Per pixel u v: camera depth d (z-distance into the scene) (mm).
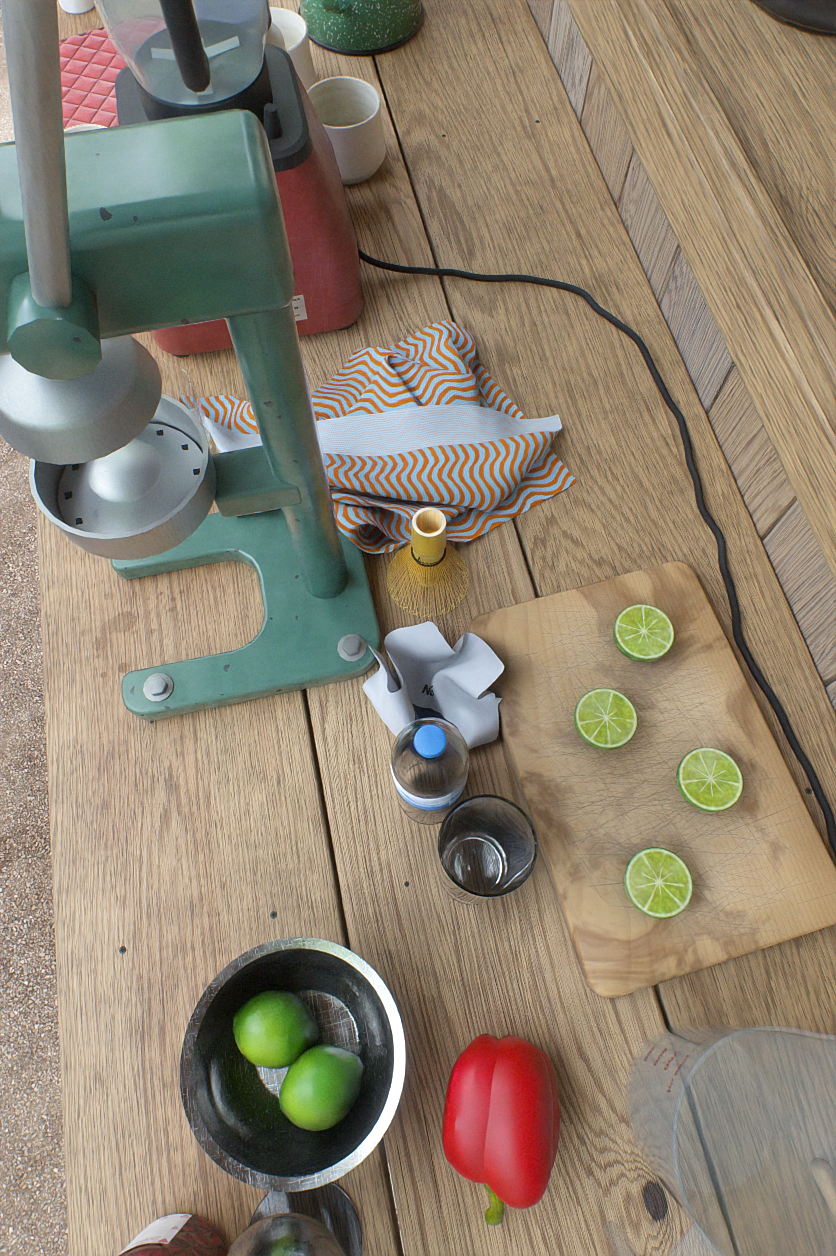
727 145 282
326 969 551
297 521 540
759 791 598
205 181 302
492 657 604
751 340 286
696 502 713
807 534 637
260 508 510
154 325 341
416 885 591
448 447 709
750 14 333
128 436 396
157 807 612
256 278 330
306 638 642
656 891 546
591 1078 543
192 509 463
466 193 864
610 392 763
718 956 554
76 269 307
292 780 621
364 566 668
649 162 334
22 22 212
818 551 627
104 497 466
